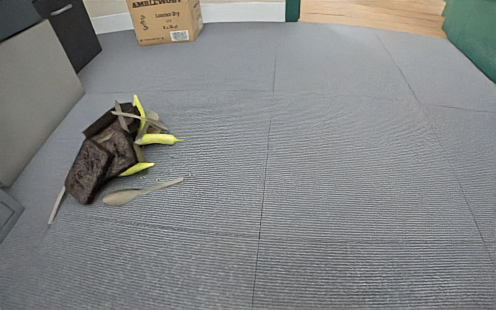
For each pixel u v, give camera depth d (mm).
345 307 408
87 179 543
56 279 442
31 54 631
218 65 955
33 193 587
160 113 773
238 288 440
